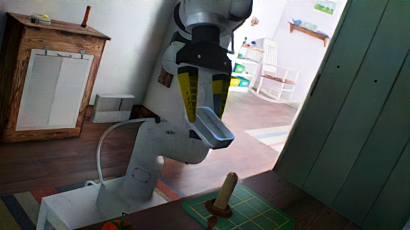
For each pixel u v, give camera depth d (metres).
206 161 2.982
